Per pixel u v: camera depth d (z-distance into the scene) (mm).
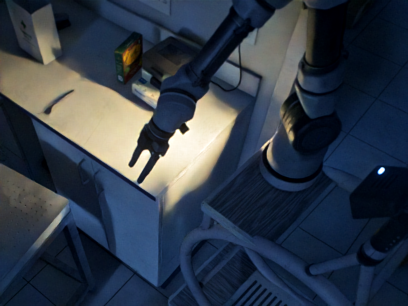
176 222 1652
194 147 1415
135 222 1634
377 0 3230
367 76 2847
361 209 706
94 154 1409
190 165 1404
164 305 2115
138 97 1529
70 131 1458
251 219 1159
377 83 2815
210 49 820
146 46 1658
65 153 1608
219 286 1948
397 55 2939
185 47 1444
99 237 2077
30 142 1993
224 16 1384
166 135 978
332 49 846
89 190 1716
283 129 1145
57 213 1434
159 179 1356
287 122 1061
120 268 2215
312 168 1135
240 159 1839
